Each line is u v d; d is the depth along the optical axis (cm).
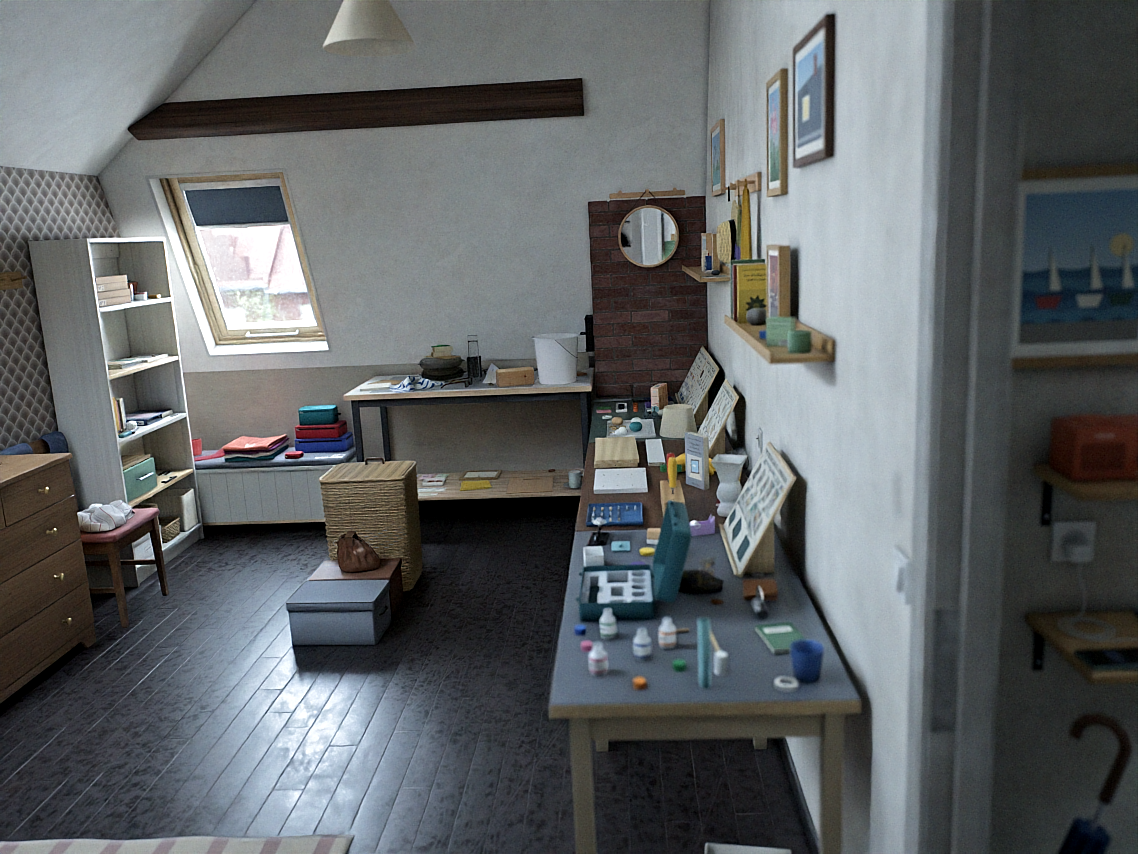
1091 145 177.1
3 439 438.6
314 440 597.3
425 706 353.3
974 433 144.5
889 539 175.2
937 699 155.2
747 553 262.6
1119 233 178.3
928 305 145.4
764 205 311.6
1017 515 192.2
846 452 207.2
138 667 398.2
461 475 585.1
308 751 326.0
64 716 359.1
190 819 290.5
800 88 235.2
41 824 291.7
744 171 357.9
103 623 447.3
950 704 155.2
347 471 473.8
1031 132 177.2
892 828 180.5
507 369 533.6
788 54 259.2
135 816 293.4
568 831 275.7
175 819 290.9
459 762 314.6
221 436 611.4
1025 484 190.9
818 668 199.4
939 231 140.7
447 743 326.8
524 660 387.3
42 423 468.2
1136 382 185.6
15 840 284.3
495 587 468.7
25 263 459.4
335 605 405.2
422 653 398.4
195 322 581.3
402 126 504.0
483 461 605.4
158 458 561.1
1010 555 194.0
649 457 395.2
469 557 514.4
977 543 148.0
